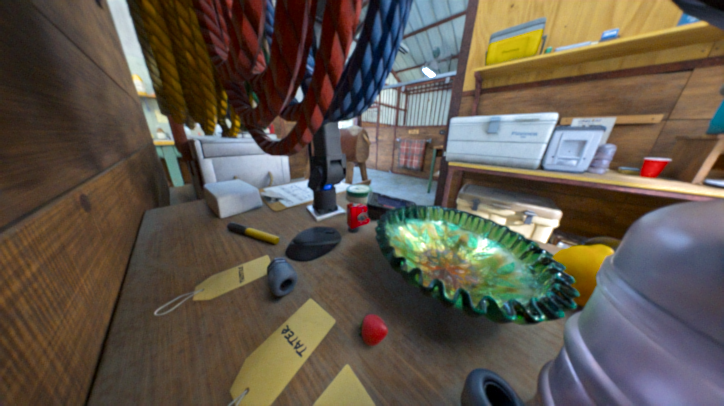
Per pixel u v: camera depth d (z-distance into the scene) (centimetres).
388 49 8.4
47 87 19.7
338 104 8.9
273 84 5.9
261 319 18.3
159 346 15.8
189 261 26.3
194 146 54.2
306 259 26.6
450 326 18.0
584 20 116.2
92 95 32.4
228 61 6.6
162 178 106.7
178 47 18.4
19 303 10.5
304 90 13.3
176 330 17.1
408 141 396.9
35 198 13.9
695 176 81.5
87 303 15.8
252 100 17.3
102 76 42.5
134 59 197.0
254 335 16.8
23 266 11.3
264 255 27.9
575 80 123.4
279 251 29.0
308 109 6.0
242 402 12.5
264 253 28.4
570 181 97.4
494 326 18.1
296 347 15.8
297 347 15.8
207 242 30.9
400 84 393.7
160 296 20.6
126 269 25.2
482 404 9.7
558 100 130.8
